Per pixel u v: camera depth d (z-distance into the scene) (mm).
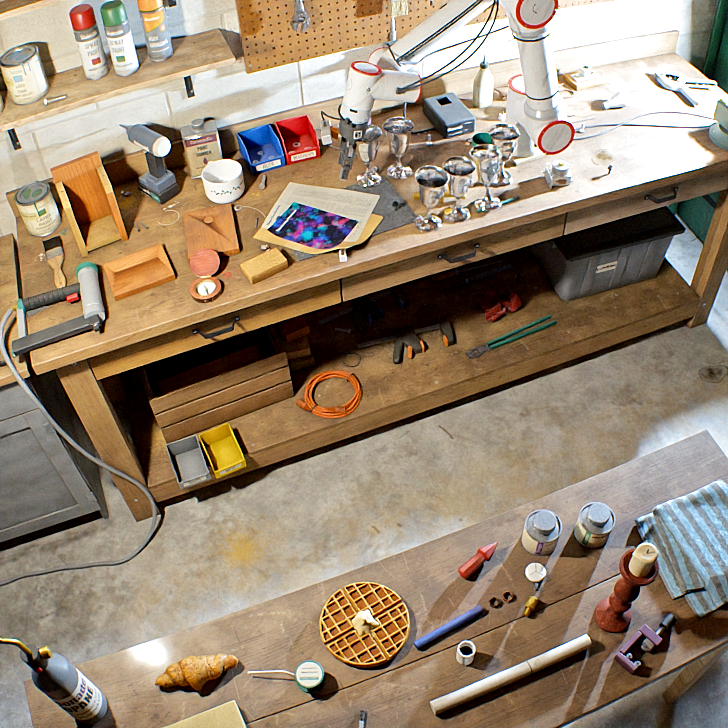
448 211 2254
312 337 2955
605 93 2648
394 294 3061
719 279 2980
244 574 2574
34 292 2130
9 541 2657
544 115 2148
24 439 2260
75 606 2506
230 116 2411
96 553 2627
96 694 1413
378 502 2728
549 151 2239
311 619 1582
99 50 1979
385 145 2476
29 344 1977
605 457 2806
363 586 1610
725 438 2834
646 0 2637
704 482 1742
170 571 2584
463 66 2593
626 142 2466
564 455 2818
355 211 2268
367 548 2622
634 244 2843
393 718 1451
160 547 2640
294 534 2661
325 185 2360
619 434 2864
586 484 1754
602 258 2876
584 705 1449
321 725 1446
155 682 1481
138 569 2589
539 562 1643
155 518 2627
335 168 2410
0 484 2358
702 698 2250
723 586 1560
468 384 2845
